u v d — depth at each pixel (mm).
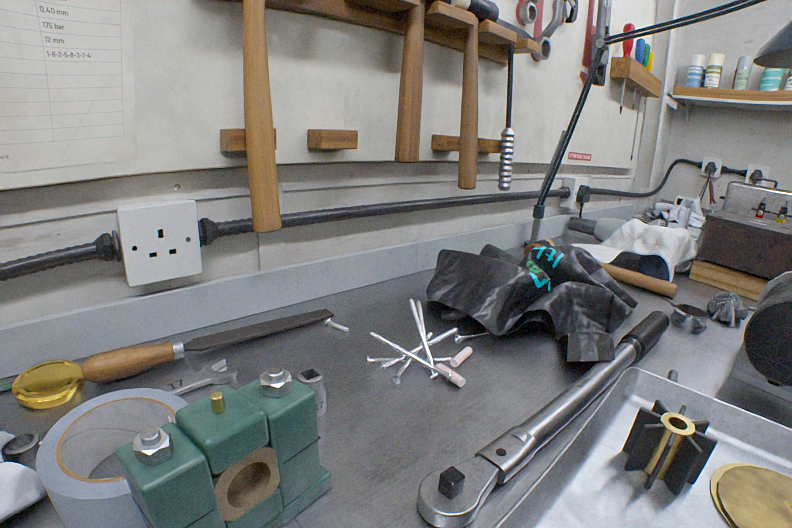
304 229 562
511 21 681
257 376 385
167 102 374
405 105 520
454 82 634
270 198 424
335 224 595
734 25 1357
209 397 201
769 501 230
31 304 352
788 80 1217
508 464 266
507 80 661
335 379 390
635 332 442
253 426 191
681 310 531
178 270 424
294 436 218
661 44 1234
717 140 1518
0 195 306
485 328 511
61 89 302
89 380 328
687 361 438
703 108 1531
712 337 501
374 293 602
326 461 288
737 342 486
